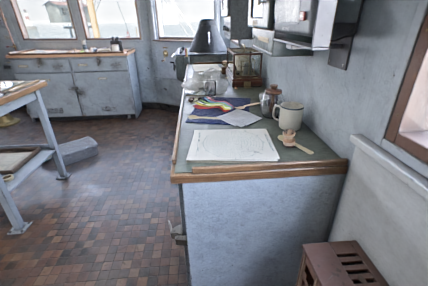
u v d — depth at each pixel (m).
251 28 1.729
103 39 3.453
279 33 0.796
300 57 0.965
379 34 0.545
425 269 0.451
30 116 3.634
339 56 0.690
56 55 3.040
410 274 0.484
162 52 3.314
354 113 0.644
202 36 2.372
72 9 3.319
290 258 0.834
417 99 0.471
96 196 1.952
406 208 0.485
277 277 0.875
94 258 1.440
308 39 0.833
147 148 2.674
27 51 3.376
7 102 1.513
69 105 3.324
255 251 0.806
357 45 0.620
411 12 0.465
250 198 0.706
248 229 0.759
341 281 0.548
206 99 1.165
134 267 1.383
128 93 3.311
